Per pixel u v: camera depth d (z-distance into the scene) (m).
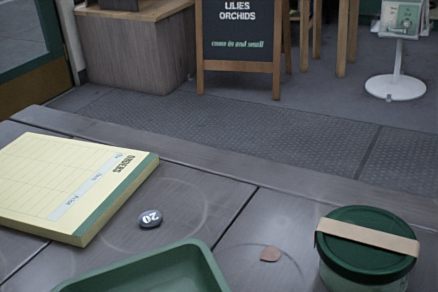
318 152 2.261
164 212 0.438
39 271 0.384
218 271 0.335
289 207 0.428
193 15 3.138
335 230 0.343
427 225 0.392
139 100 2.975
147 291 0.350
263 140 2.405
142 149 0.544
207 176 0.484
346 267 0.312
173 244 0.364
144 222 0.422
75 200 0.445
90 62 3.228
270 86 3.006
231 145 2.388
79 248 0.404
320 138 2.374
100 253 0.397
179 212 0.436
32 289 0.367
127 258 0.355
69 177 0.481
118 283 0.350
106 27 2.996
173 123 2.657
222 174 0.485
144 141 0.560
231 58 2.830
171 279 0.359
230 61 2.831
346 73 3.086
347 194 0.438
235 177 0.478
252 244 0.390
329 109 2.656
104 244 0.406
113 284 0.349
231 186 0.465
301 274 0.357
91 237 0.412
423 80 2.890
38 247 0.410
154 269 0.359
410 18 2.493
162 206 0.446
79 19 3.091
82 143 0.542
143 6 3.011
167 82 3.006
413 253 0.316
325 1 4.469
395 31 2.529
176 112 2.778
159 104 2.897
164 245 0.364
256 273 0.362
